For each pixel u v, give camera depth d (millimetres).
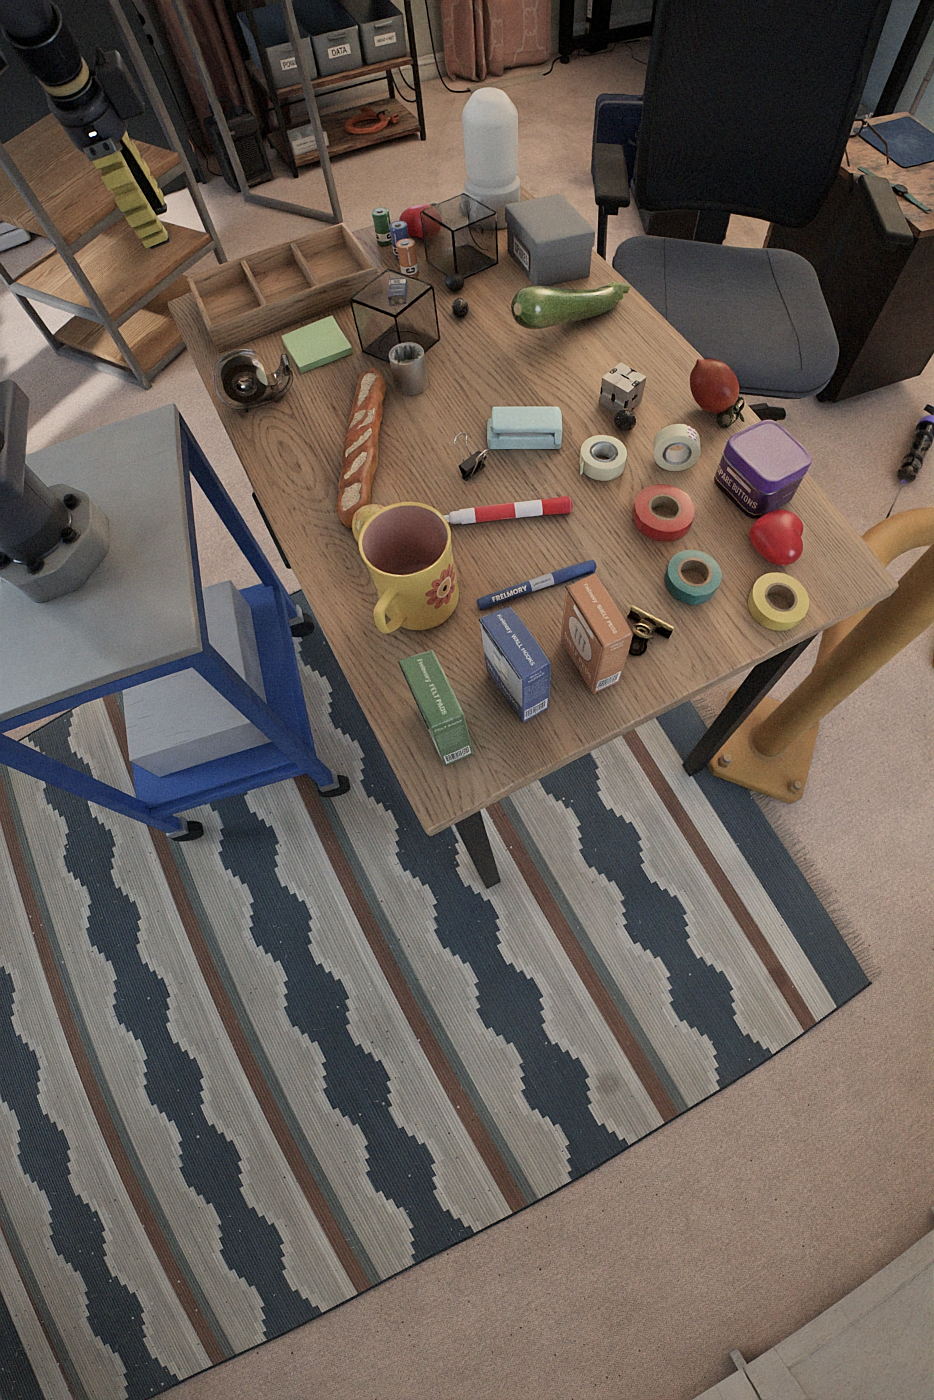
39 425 1631
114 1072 1194
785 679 1465
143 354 1625
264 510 671
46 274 1475
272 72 1671
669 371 742
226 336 720
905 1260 1054
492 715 614
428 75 2185
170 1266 1104
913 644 1505
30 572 680
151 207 466
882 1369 854
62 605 721
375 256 794
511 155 719
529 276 780
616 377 684
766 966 1292
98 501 763
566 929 1300
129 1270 1096
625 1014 1260
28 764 807
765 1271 1143
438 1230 1147
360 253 746
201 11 1687
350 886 1309
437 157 2021
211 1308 1087
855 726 1441
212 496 972
